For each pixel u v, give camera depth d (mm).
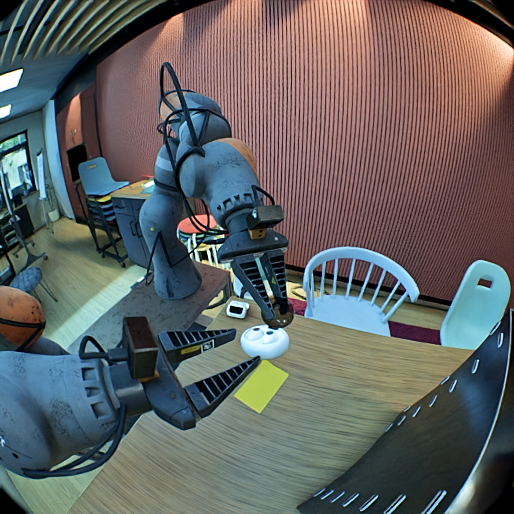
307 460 288
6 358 78
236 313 628
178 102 481
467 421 84
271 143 1344
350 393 415
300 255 1729
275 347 262
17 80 740
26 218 2808
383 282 1531
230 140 384
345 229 1460
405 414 294
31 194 3010
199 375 472
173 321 794
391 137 1003
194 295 926
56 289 1717
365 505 86
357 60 820
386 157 1088
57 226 3350
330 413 379
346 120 1071
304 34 824
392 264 902
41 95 1736
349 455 282
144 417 355
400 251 1342
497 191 752
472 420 78
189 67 1193
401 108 874
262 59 1021
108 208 1886
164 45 1113
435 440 111
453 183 934
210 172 354
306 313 1014
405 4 372
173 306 864
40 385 90
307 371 481
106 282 1881
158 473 243
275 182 1487
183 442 319
